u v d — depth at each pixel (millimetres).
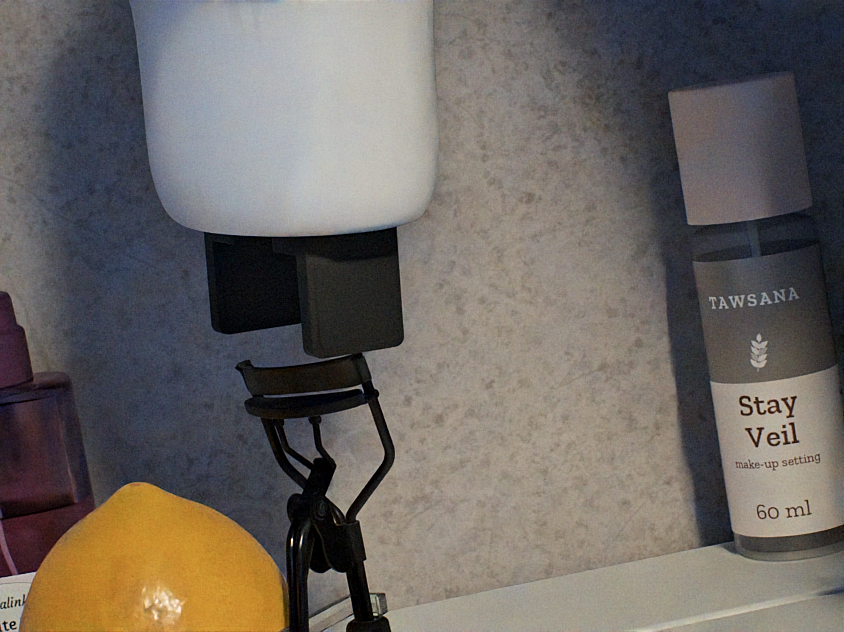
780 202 623
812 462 630
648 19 674
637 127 676
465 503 678
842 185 689
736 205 622
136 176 652
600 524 686
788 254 624
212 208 434
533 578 684
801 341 627
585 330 679
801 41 682
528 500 681
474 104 667
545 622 614
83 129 648
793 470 630
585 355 680
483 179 670
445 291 671
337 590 674
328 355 437
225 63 422
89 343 654
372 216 424
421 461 675
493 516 680
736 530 645
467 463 677
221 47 422
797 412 628
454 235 670
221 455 664
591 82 672
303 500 465
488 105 668
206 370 661
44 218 649
